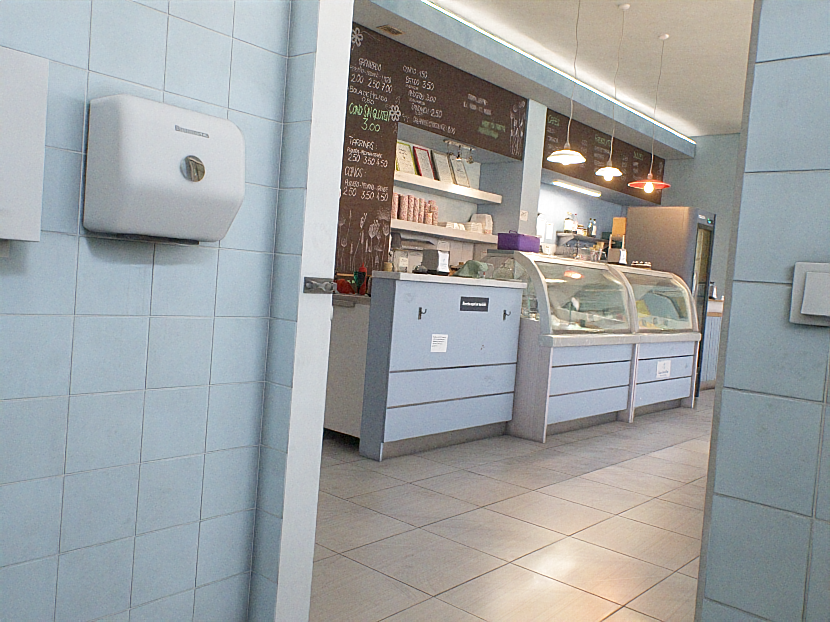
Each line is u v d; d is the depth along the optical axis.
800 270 0.967
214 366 1.617
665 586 2.619
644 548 2.991
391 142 6.516
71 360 1.378
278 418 1.692
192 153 1.348
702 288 7.395
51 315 1.345
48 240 1.328
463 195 7.783
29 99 1.175
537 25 6.710
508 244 5.114
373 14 5.847
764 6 1.014
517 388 4.965
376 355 4.054
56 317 1.350
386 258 6.596
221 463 1.653
